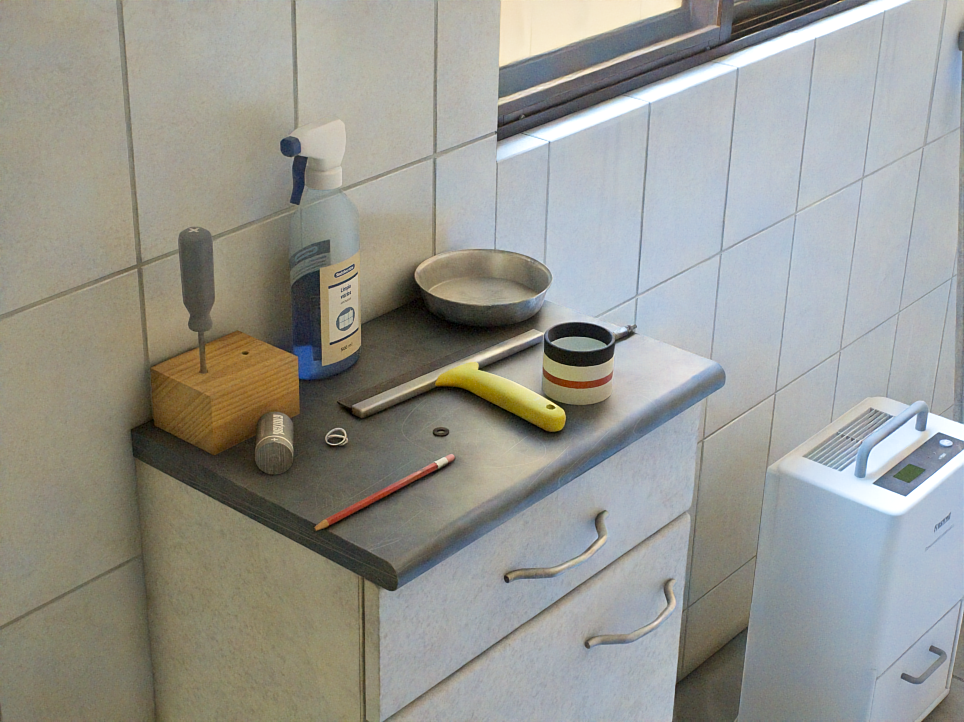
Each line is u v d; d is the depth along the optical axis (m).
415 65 1.759
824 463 2.398
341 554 1.452
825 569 2.385
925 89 2.739
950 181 2.934
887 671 2.438
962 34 2.762
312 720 1.570
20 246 1.440
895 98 2.663
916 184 2.828
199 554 1.601
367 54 1.698
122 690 1.711
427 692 1.559
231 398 1.556
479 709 1.629
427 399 1.669
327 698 1.542
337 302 1.670
